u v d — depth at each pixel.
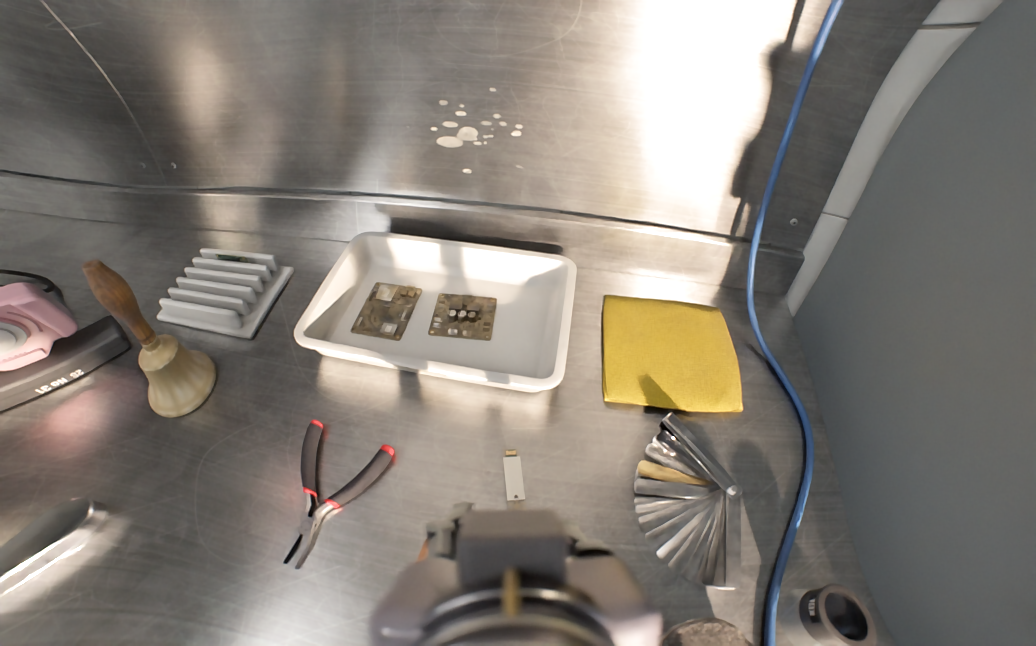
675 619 0.272
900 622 0.291
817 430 0.386
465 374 0.378
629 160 0.441
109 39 0.385
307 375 0.406
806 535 0.312
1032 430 0.233
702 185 0.448
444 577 0.134
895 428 0.327
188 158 0.487
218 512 0.302
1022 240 0.248
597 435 0.382
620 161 0.443
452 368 0.381
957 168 0.291
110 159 0.497
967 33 0.307
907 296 0.334
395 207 0.501
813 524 0.319
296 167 0.489
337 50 0.384
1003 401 0.245
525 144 0.444
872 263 0.391
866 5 0.293
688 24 0.334
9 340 0.332
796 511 0.322
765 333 0.474
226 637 0.242
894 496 0.312
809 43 0.321
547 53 0.374
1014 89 0.268
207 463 0.330
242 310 0.434
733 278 0.512
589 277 0.521
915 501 0.292
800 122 0.376
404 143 0.456
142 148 0.479
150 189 0.522
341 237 0.542
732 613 0.272
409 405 0.393
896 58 0.315
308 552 0.293
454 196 0.499
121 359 0.395
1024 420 0.236
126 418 0.348
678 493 0.339
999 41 0.283
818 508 0.329
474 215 0.497
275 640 0.244
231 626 0.247
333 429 0.370
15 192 0.547
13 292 0.334
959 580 0.260
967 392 0.265
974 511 0.254
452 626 0.098
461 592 0.110
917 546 0.285
